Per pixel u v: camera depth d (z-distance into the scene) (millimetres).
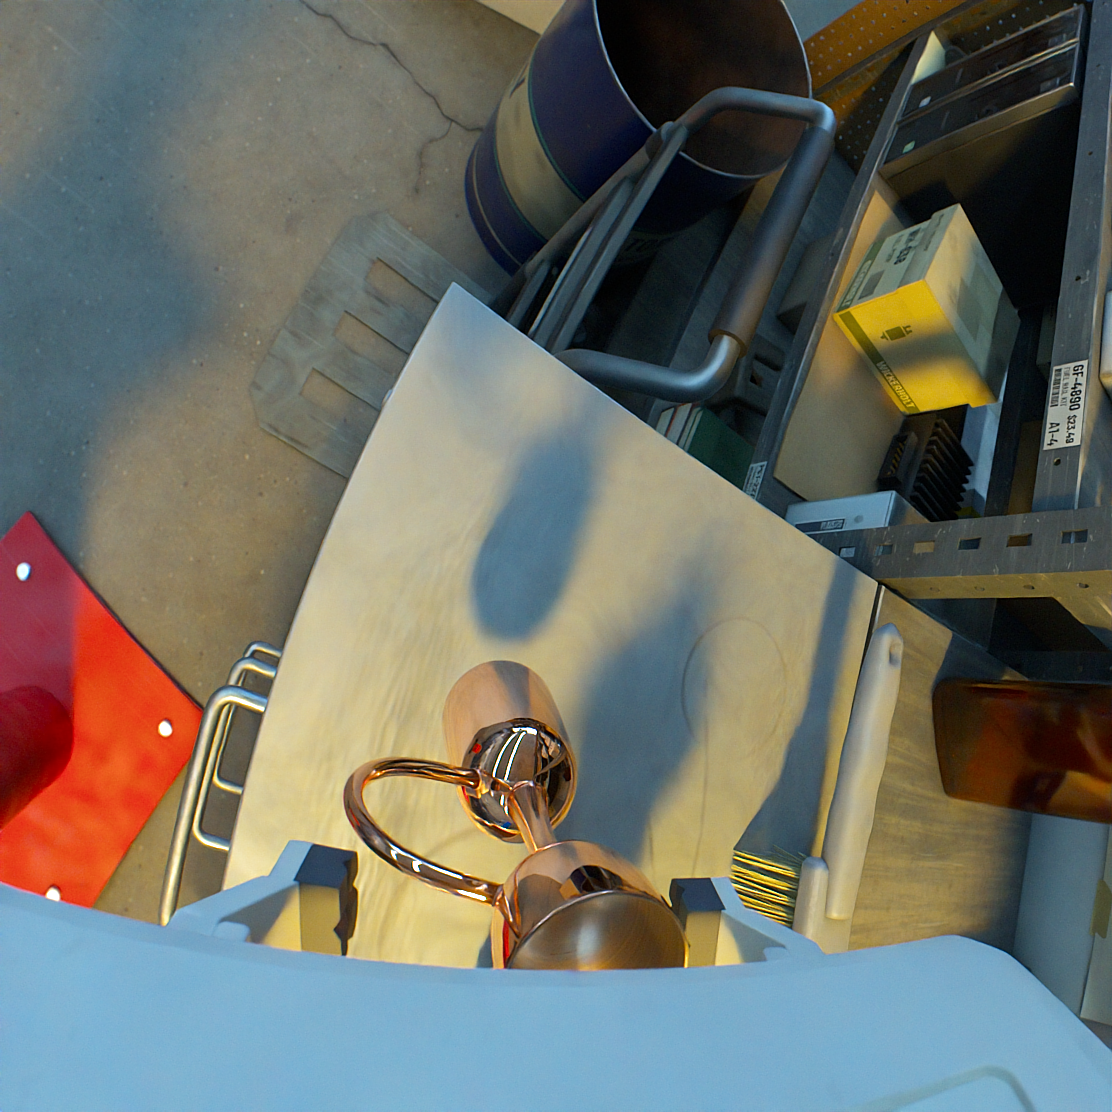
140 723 406
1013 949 573
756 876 307
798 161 480
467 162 849
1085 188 509
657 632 288
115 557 400
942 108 737
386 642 179
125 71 340
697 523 313
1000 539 402
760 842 329
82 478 361
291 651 147
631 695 272
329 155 639
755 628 342
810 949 120
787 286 1044
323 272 651
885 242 705
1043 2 852
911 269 618
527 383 235
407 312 776
